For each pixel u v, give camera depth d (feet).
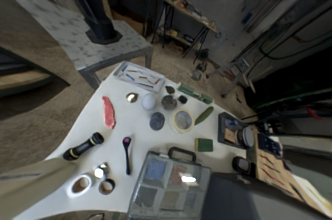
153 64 4.453
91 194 0.571
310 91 3.945
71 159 0.534
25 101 2.125
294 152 4.752
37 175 0.425
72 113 2.426
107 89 0.960
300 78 3.985
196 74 5.383
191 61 5.796
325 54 3.834
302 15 3.389
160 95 1.179
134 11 4.520
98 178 0.611
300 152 4.782
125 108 0.964
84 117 0.772
